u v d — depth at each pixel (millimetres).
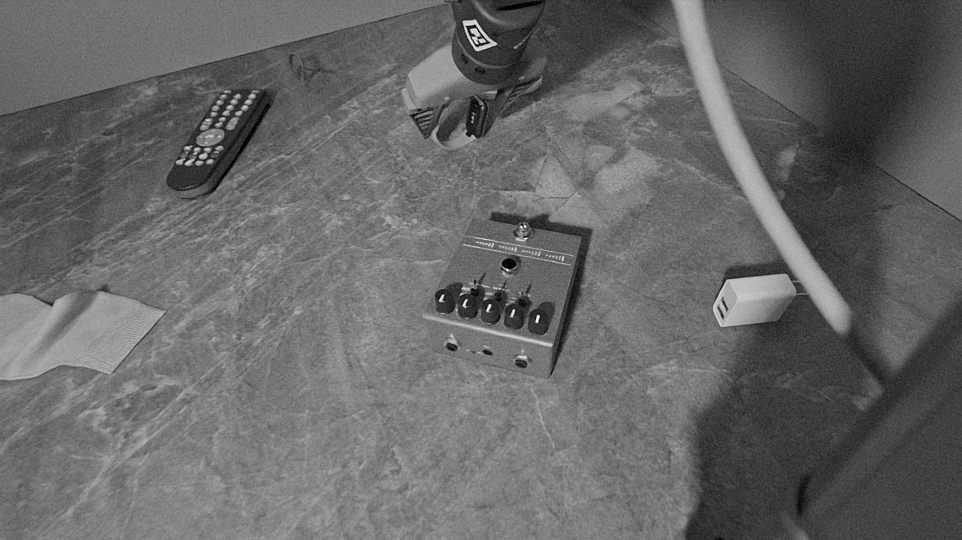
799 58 564
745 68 635
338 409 387
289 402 393
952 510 92
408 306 446
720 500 332
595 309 433
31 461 373
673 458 351
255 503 346
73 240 521
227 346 429
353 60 730
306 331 434
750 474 342
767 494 333
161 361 423
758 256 461
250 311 451
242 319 446
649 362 399
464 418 377
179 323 447
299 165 581
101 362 422
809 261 160
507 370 401
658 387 385
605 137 585
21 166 608
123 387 409
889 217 483
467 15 347
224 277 478
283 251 496
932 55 448
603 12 786
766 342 405
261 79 709
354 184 555
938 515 96
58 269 496
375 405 388
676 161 552
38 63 660
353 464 360
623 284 449
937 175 479
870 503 111
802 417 365
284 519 339
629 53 703
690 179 532
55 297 473
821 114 565
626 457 353
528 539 323
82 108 685
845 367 388
